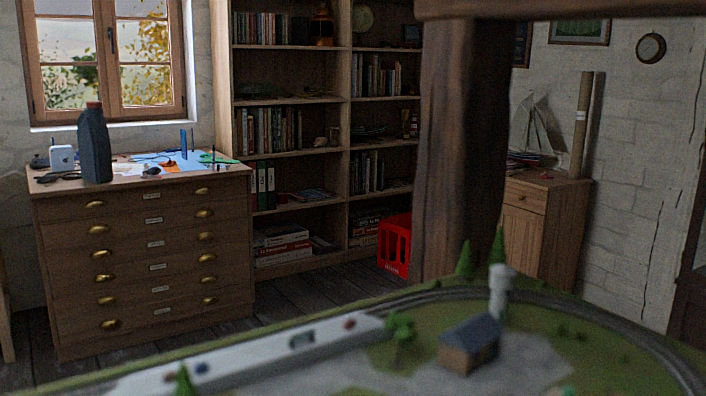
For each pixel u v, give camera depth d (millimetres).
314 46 3168
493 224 1708
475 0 1383
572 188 2955
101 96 3040
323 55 3539
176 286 2632
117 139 2979
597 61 2934
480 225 1672
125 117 3154
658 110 2686
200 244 2649
